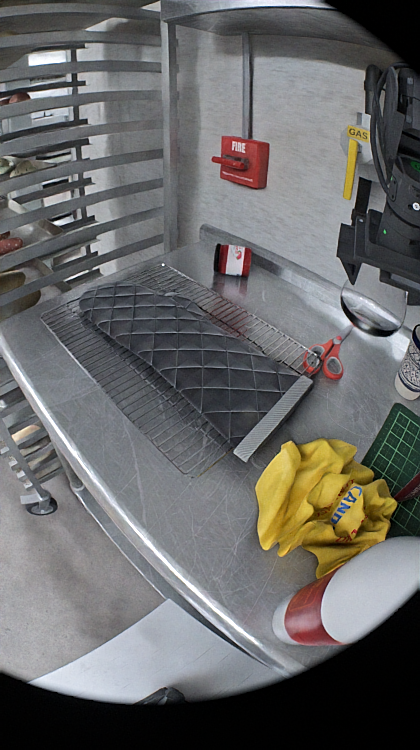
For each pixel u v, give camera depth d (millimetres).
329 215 599
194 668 274
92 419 450
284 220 698
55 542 1054
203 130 752
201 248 854
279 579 265
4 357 567
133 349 508
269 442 411
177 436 427
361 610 104
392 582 99
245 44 493
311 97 487
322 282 656
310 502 311
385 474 341
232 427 392
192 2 366
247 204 762
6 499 1182
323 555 233
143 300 592
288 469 320
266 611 236
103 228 748
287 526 310
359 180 464
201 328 530
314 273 678
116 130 632
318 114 498
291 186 641
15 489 1225
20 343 576
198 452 388
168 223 837
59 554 1015
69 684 241
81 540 1070
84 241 1266
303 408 451
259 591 257
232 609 244
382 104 375
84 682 248
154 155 726
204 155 792
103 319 559
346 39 327
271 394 426
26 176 569
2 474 1276
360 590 115
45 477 1051
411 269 256
